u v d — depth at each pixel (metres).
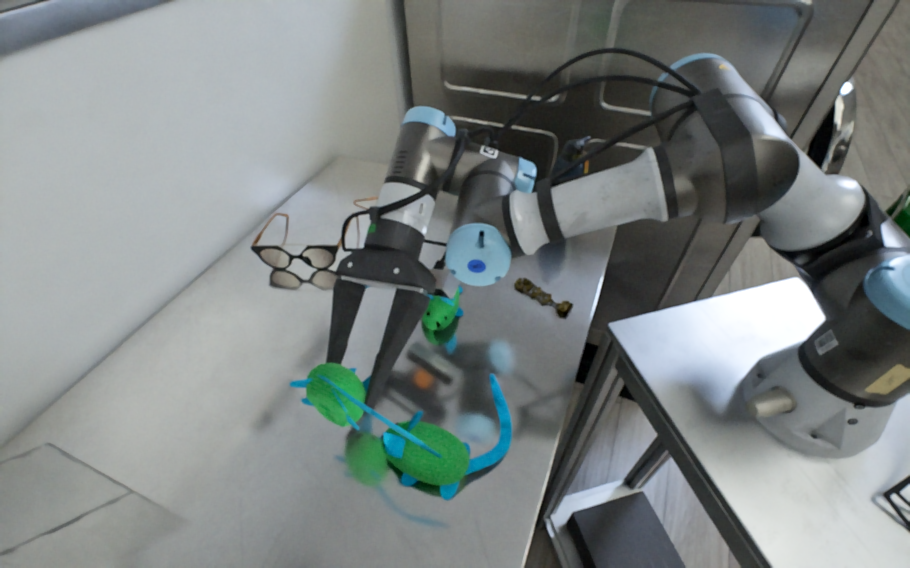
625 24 0.803
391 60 1.023
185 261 0.660
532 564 1.231
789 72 0.752
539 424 0.485
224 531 0.425
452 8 0.911
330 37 0.814
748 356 0.551
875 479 0.443
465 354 0.556
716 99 0.328
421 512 0.428
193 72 0.589
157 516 0.438
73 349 0.546
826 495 0.435
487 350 0.558
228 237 0.723
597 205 0.355
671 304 1.210
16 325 0.484
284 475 0.460
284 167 0.798
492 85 0.990
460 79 1.012
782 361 0.480
